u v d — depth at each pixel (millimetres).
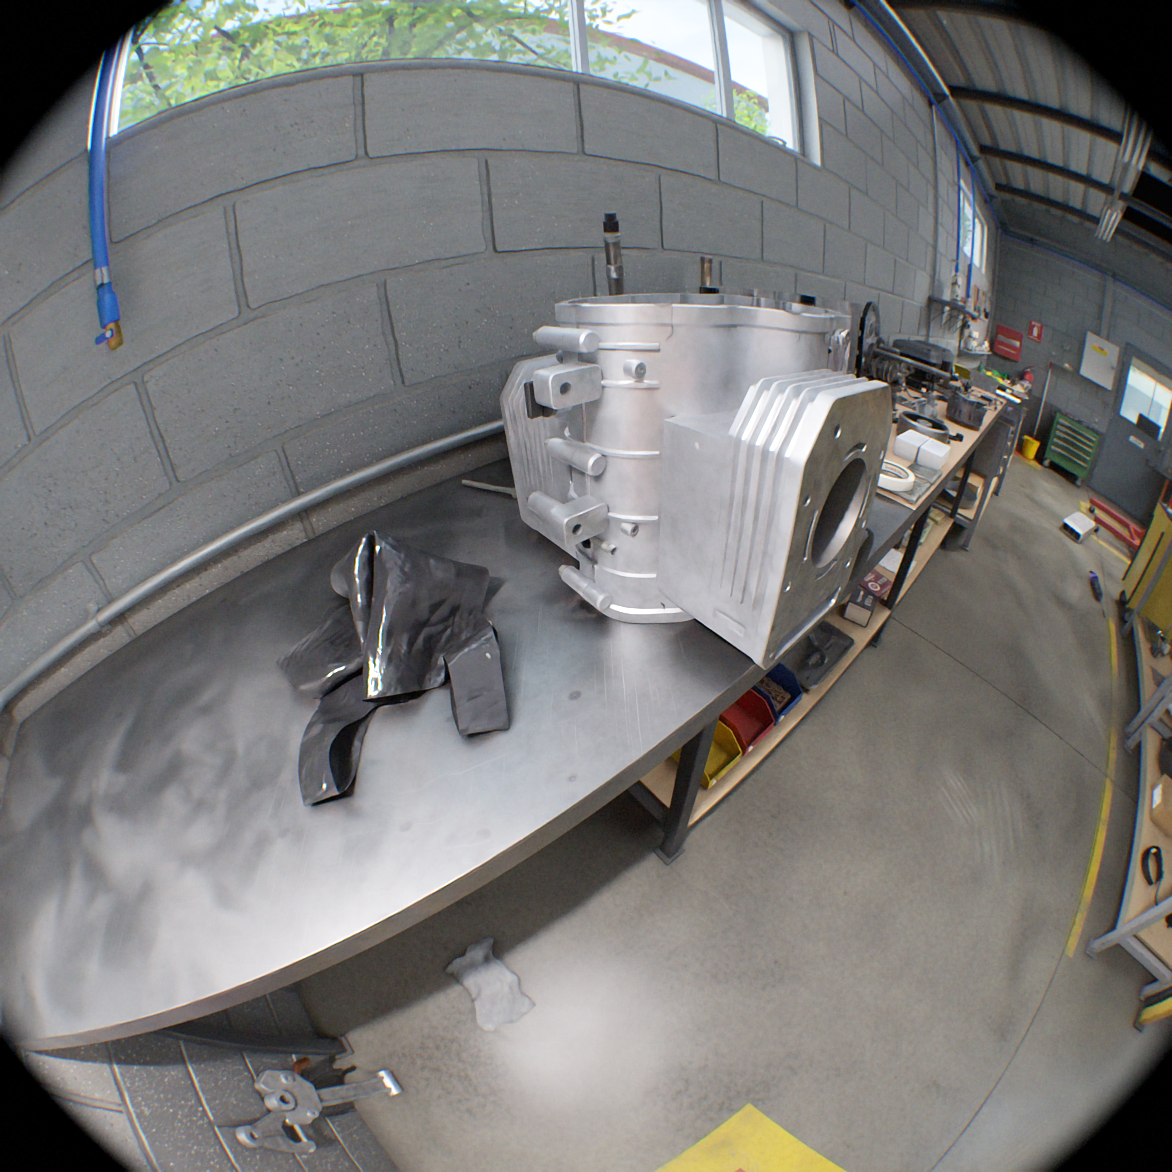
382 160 403
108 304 240
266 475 567
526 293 679
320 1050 582
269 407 520
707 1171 428
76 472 331
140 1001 130
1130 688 1209
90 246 183
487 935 1005
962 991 642
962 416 1024
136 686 413
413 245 520
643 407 329
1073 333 2570
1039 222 2088
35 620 333
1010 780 1119
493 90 400
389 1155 432
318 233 421
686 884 1101
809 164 827
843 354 375
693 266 843
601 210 652
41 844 194
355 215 437
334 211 414
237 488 542
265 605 532
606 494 391
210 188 269
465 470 799
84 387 290
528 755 358
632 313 280
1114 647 1441
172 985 158
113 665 444
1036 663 1497
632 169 624
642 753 354
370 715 390
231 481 531
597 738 368
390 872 278
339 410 600
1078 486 3192
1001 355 3650
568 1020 818
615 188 636
